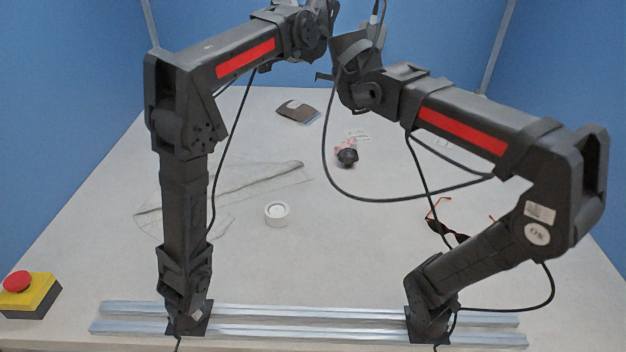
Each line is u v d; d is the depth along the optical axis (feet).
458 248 1.559
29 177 2.559
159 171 1.633
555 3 3.268
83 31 3.091
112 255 2.538
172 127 1.450
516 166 1.182
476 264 1.484
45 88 2.684
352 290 2.351
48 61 2.705
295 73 4.596
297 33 1.872
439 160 3.499
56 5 2.768
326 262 2.524
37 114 2.615
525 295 2.343
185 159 1.537
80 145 3.097
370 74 1.564
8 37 2.352
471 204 3.015
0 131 2.315
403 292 2.346
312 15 1.922
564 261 2.564
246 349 2.058
